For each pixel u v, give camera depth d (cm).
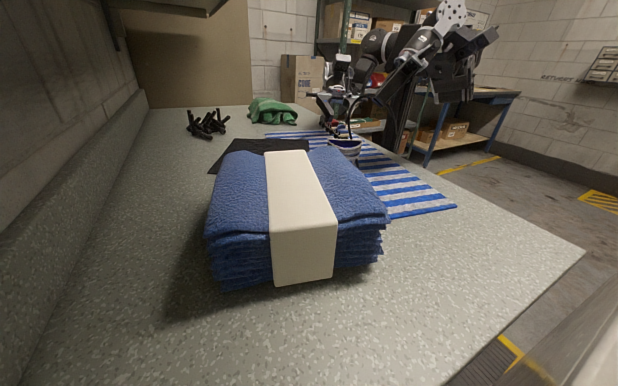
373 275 27.5
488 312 24.2
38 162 27.2
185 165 49.8
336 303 24.1
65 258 24.8
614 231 180.2
